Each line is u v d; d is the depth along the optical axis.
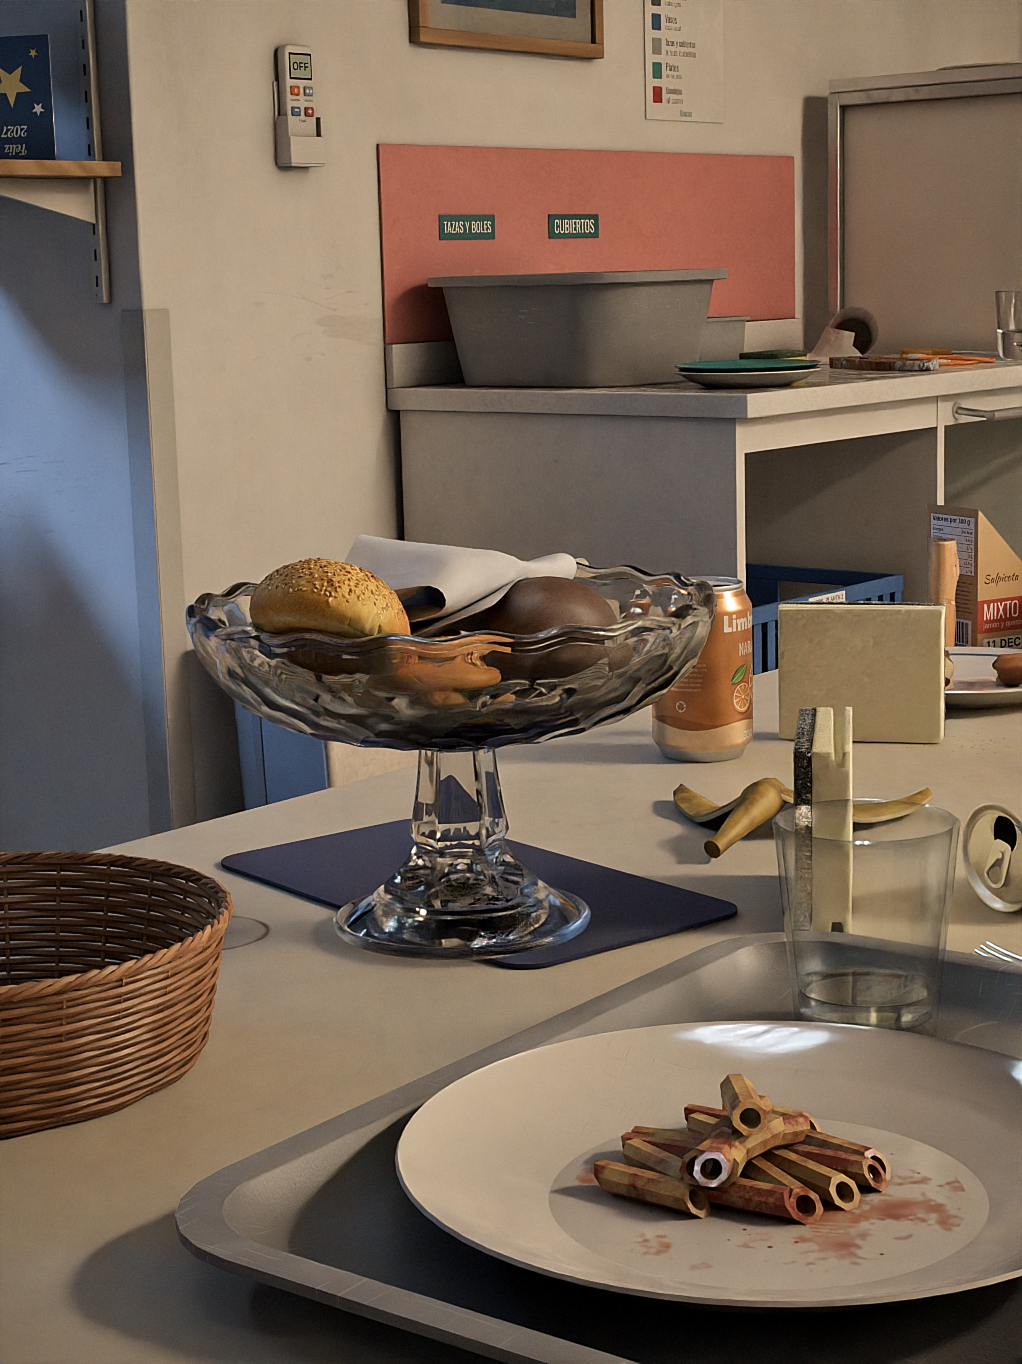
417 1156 0.783
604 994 0.963
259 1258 0.714
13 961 1.053
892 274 3.854
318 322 3.093
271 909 1.187
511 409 3.063
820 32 3.940
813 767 1.102
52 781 3.122
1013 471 3.701
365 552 1.091
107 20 2.821
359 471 3.180
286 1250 0.759
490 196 3.324
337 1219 0.787
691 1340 0.691
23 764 3.158
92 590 3.006
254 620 1.023
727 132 3.762
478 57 3.286
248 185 2.974
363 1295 0.686
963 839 1.164
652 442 2.934
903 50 4.148
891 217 3.839
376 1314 0.678
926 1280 0.703
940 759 1.495
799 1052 0.885
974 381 3.238
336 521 3.154
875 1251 0.736
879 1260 0.730
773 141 3.864
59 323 2.967
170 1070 0.922
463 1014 1.011
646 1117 0.852
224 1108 0.906
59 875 1.053
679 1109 0.859
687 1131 0.817
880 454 3.288
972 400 3.293
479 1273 0.741
